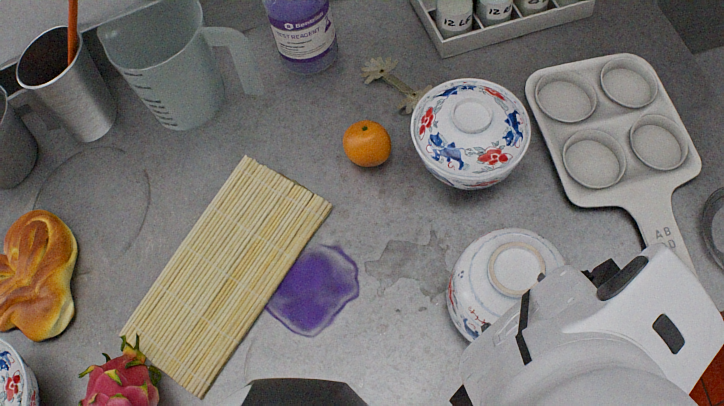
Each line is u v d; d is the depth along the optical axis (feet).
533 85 2.362
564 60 2.462
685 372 0.897
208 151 2.431
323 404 0.689
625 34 2.500
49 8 2.251
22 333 2.165
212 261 2.195
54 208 2.396
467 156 2.023
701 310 0.911
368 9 2.672
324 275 2.161
